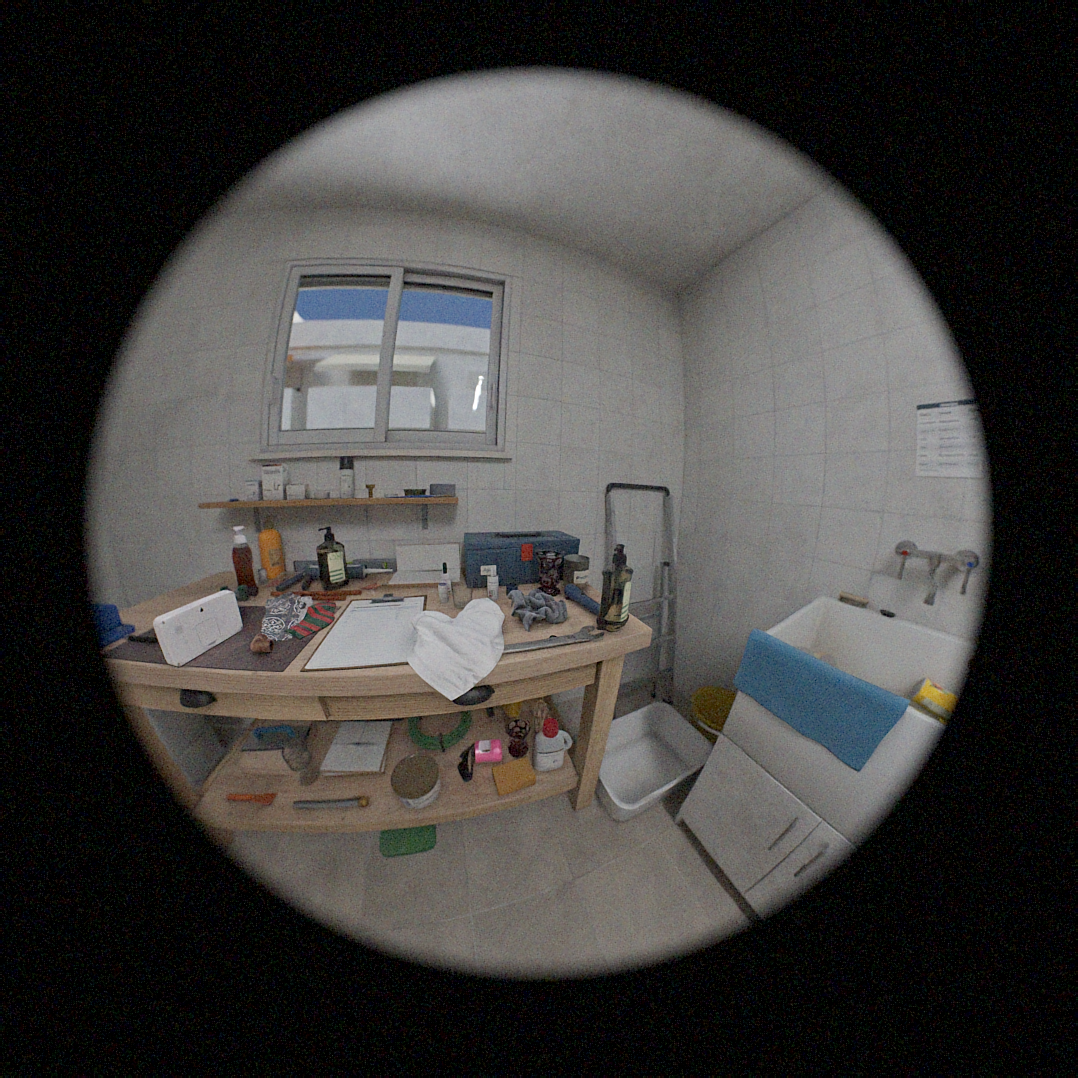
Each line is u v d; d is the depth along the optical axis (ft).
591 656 1.595
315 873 1.117
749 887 0.924
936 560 1.021
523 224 2.605
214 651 0.952
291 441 2.349
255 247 1.633
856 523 1.786
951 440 0.929
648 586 4.366
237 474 2.131
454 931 0.966
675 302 3.771
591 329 3.334
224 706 0.974
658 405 3.904
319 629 1.451
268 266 1.772
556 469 3.478
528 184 1.984
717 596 3.595
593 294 3.254
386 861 1.433
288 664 1.056
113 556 1.452
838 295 1.528
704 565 3.875
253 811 1.116
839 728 0.842
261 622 1.372
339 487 2.617
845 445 1.840
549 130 1.336
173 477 1.784
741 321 2.760
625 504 3.933
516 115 1.185
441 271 2.579
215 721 2.166
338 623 1.570
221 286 1.594
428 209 2.225
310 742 2.028
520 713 3.047
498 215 2.439
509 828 1.981
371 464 2.711
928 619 1.097
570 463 3.532
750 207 1.750
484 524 3.267
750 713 1.429
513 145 1.497
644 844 1.728
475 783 2.003
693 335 3.646
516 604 1.890
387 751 2.184
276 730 1.770
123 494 1.484
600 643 1.608
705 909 1.008
